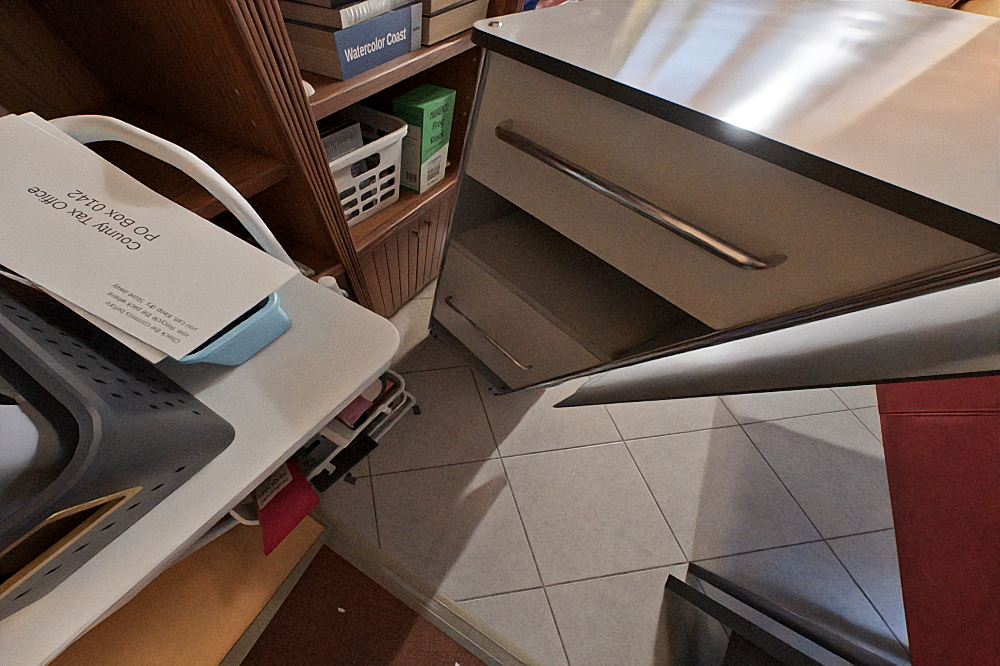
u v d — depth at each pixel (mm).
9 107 366
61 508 87
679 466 845
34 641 129
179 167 167
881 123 153
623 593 707
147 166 347
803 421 908
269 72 253
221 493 157
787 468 843
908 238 144
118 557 143
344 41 326
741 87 173
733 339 353
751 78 178
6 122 165
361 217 590
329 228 454
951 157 138
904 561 462
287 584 481
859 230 154
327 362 194
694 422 906
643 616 687
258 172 342
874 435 889
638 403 934
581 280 434
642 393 427
